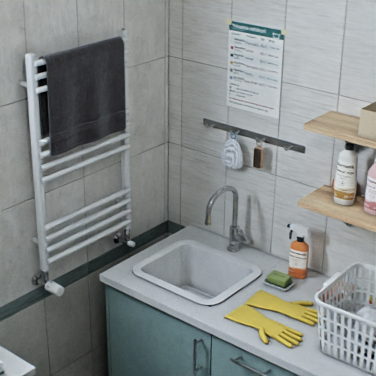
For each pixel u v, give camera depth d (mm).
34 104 2808
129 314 3234
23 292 3133
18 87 2828
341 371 2661
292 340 2801
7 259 3016
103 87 3021
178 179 3630
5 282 3041
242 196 3411
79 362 3533
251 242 3461
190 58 3357
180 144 3552
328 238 3184
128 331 3275
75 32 2969
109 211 3271
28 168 2974
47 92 2870
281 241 3348
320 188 3075
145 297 3094
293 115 3108
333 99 2967
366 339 2654
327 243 3195
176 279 3483
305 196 3006
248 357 2860
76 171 3182
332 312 2828
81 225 3162
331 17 2862
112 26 3114
